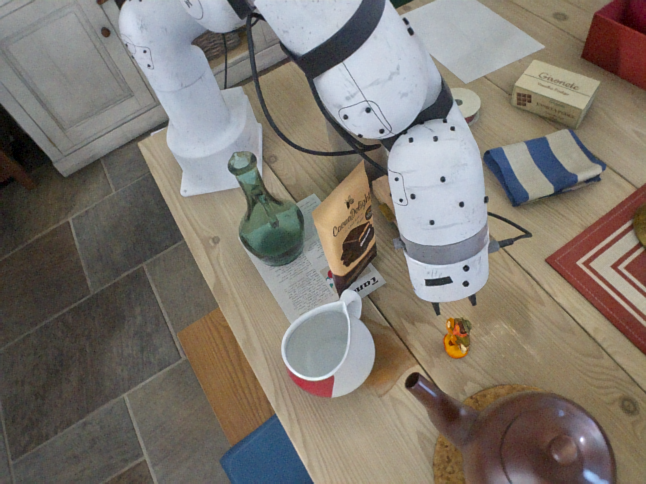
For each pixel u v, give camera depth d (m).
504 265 0.550
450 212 0.354
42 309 1.580
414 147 0.346
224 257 0.627
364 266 0.574
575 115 0.624
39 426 1.343
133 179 1.850
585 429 0.339
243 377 0.855
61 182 1.925
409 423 0.473
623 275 0.513
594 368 0.468
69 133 1.818
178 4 0.498
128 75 1.784
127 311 1.514
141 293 1.543
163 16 0.493
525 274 0.539
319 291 0.574
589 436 0.335
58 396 1.388
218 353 0.889
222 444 1.231
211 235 0.651
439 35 0.807
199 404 1.303
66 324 1.528
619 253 0.529
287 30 0.302
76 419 1.337
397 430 0.472
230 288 0.599
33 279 1.662
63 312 1.561
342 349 0.521
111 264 1.633
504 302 0.525
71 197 1.862
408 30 0.316
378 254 0.588
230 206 0.674
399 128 0.328
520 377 0.478
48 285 1.633
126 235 1.694
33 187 1.931
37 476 1.260
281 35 0.312
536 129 0.654
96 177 1.900
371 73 0.301
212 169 0.654
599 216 0.562
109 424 1.313
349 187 0.443
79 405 1.360
